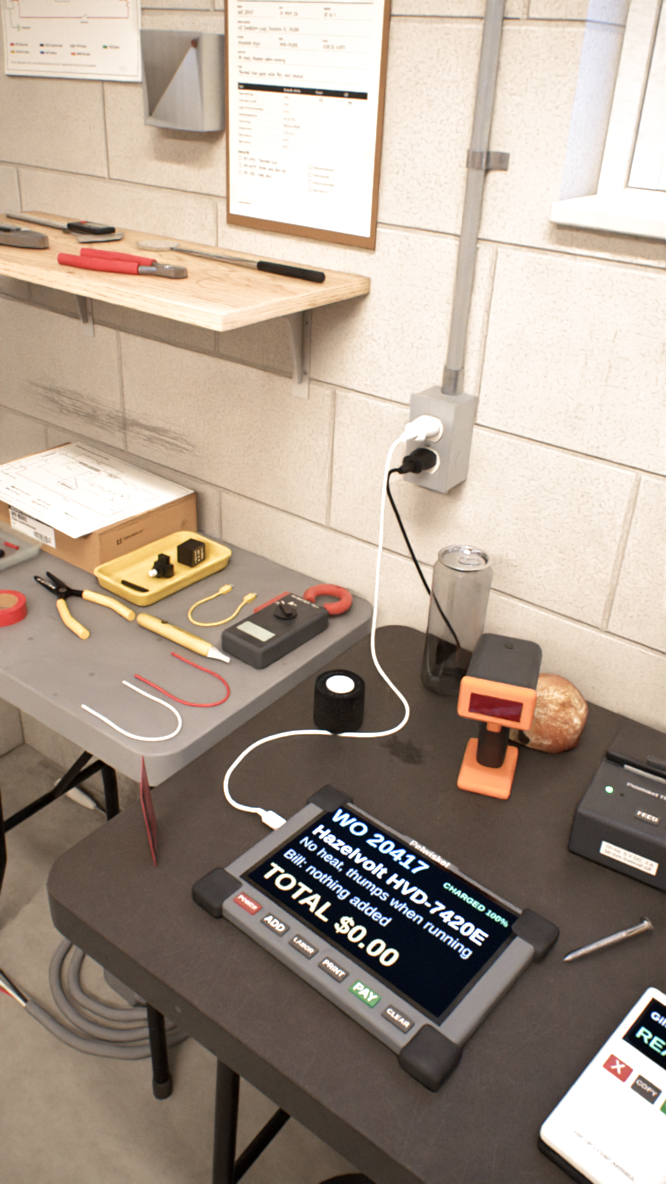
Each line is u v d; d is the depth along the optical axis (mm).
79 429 1547
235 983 739
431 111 979
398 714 1052
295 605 1190
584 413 1003
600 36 890
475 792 944
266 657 1110
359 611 1243
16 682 1076
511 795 944
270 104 1085
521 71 909
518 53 905
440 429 1056
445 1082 676
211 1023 713
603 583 1066
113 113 1244
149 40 1113
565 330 981
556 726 986
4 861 1533
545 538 1090
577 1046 706
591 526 1048
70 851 851
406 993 718
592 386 986
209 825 888
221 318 917
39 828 1879
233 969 750
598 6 867
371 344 1135
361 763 976
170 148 1208
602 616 1083
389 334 1114
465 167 980
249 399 1290
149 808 842
